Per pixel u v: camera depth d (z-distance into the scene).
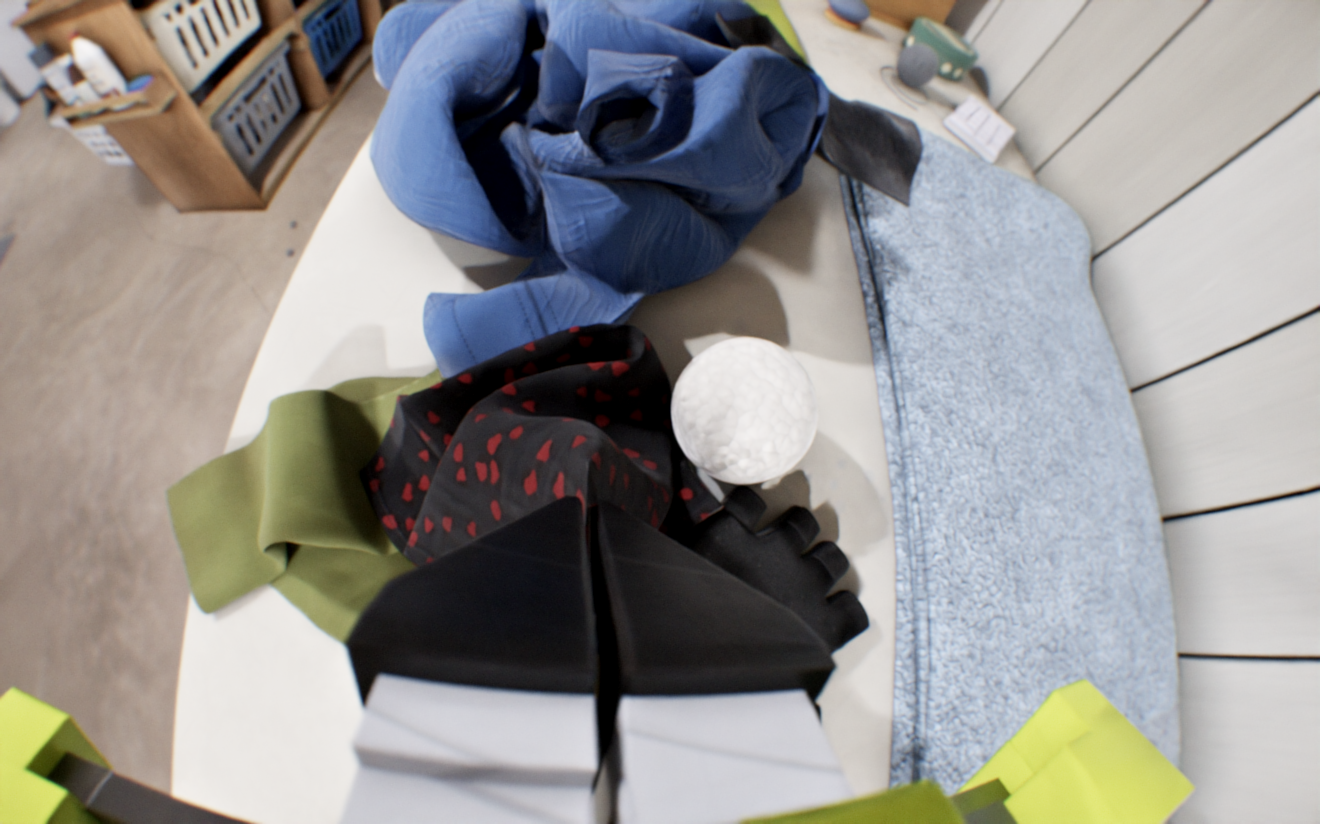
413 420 0.180
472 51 0.187
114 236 1.052
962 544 0.215
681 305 0.262
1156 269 0.292
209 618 0.160
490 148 0.245
